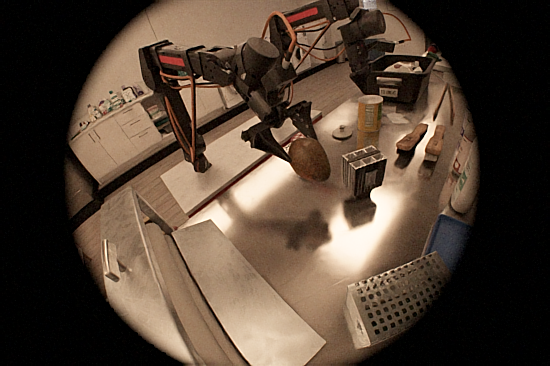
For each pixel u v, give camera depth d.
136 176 2.852
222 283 0.293
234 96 3.683
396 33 3.796
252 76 0.327
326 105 3.015
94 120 2.558
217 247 0.366
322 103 3.119
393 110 0.666
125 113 2.572
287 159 0.336
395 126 0.584
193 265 0.319
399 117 0.619
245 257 0.372
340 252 0.331
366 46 0.449
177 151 3.142
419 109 0.628
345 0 0.380
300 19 0.493
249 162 0.685
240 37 4.091
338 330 0.240
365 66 0.456
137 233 0.214
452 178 0.374
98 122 2.335
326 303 0.274
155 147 3.117
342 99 3.052
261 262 0.356
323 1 0.414
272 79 0.274
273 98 0.339
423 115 0.593
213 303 0.259
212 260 0.334
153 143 3.012
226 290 0.282
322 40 4.513
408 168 0.436
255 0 3.933
